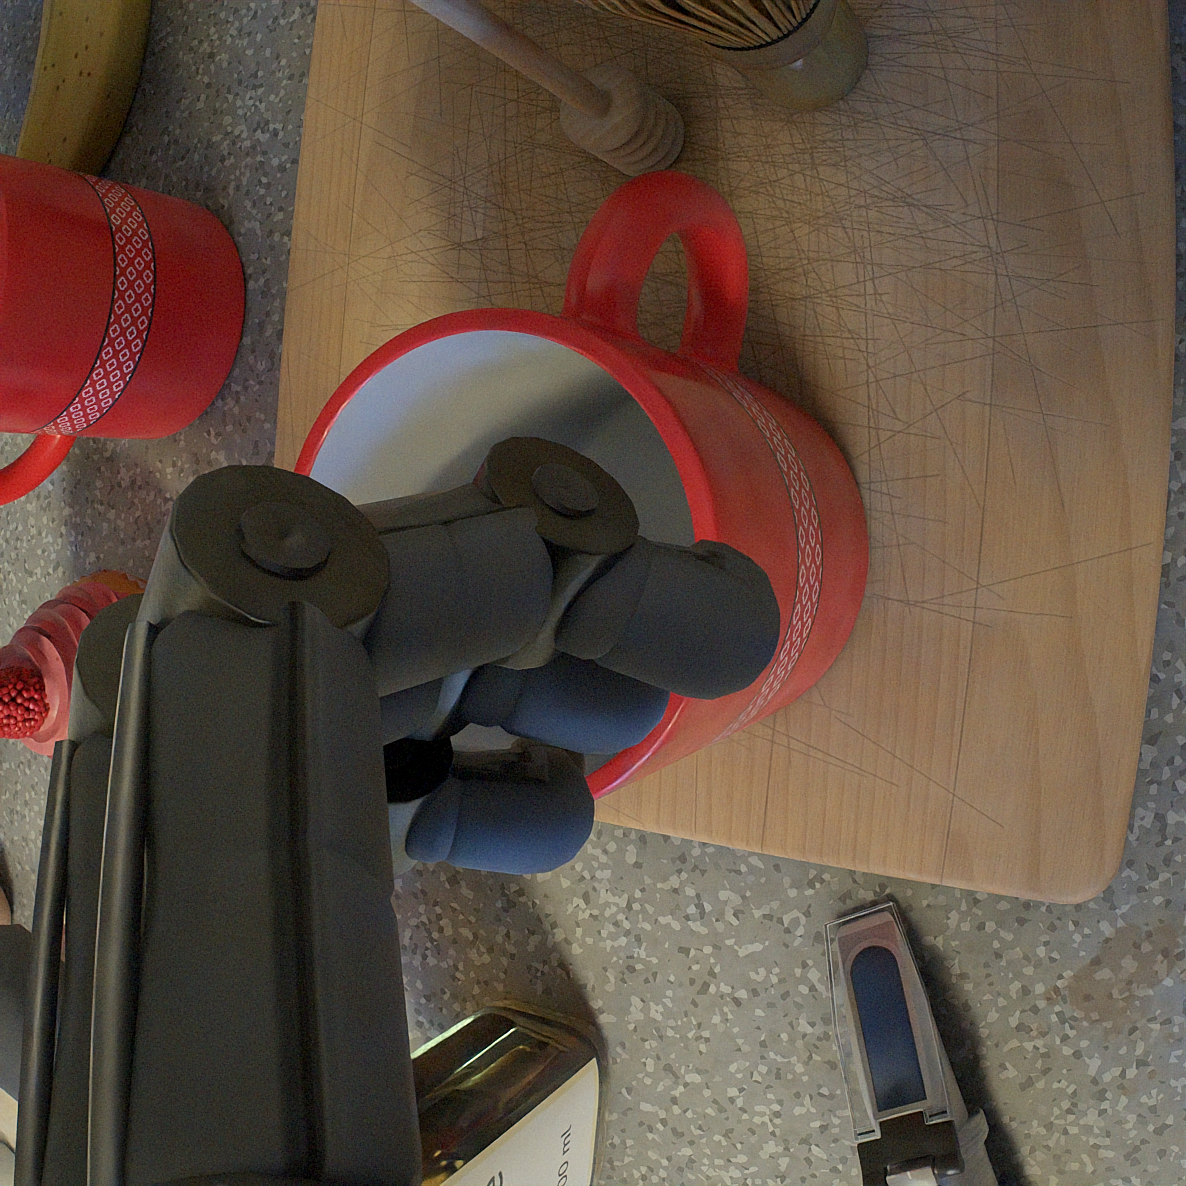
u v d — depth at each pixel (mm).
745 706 203
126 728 57
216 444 361
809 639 217
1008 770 237
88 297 295
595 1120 301
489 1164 250
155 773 55
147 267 313
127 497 381
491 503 77
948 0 230
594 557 77
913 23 235
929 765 245
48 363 293
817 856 258
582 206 275
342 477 206
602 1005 310
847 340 248
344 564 64
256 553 61
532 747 105
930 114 235
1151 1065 243
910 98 237
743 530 174
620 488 84
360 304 306
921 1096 247
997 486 235
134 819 53
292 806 52
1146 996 244
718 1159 296
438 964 334
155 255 317
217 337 343
